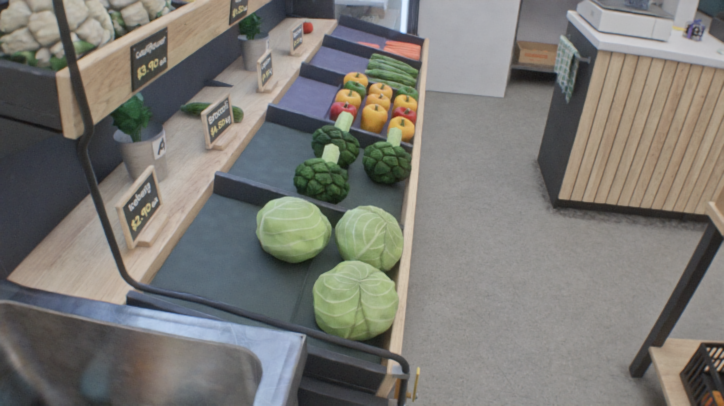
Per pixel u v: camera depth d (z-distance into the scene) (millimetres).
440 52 3614
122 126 974
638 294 1947
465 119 3365
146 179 886
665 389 1351
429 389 1577
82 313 653
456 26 3481
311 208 934
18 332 698
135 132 999
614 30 1994
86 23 577
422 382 1600
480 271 2067
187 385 692
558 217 2409
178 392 707
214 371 660
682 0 3071
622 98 2047
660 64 1927
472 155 2929
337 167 1056
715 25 2177
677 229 2338
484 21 3427
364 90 1541
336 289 788
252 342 627
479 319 1839
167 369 678
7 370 701
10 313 676
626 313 1857
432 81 3758
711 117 2015
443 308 1886
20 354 717
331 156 1139
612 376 1605
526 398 1543
